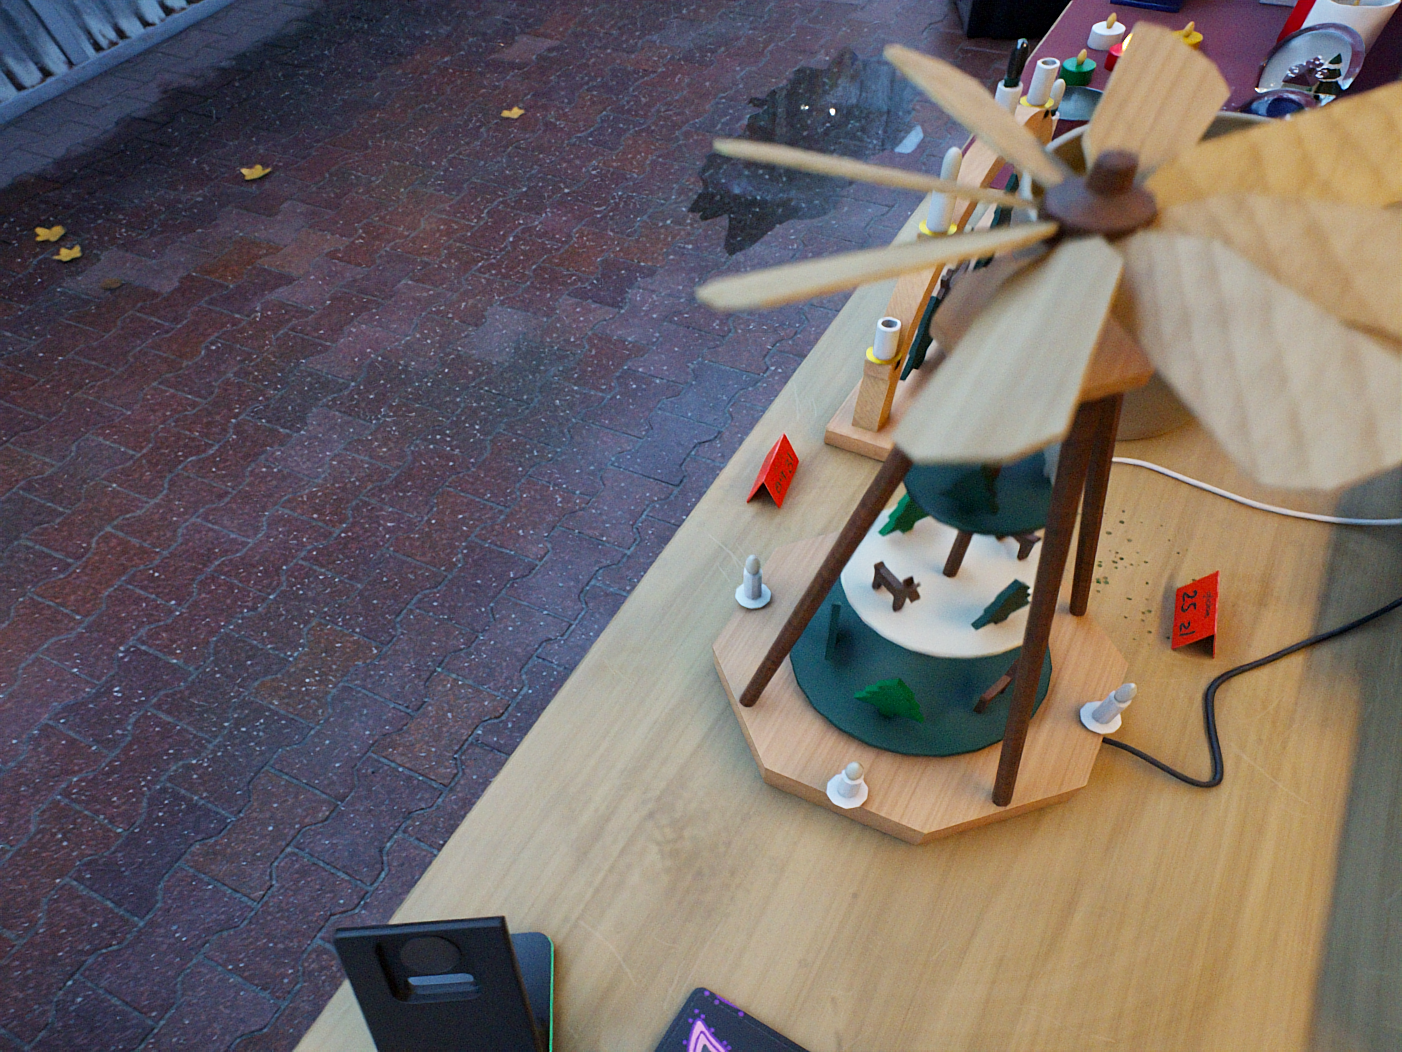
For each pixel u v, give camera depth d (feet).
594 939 1.787
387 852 4.666
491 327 7.136
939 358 2.618
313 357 7.040
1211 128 2.235
